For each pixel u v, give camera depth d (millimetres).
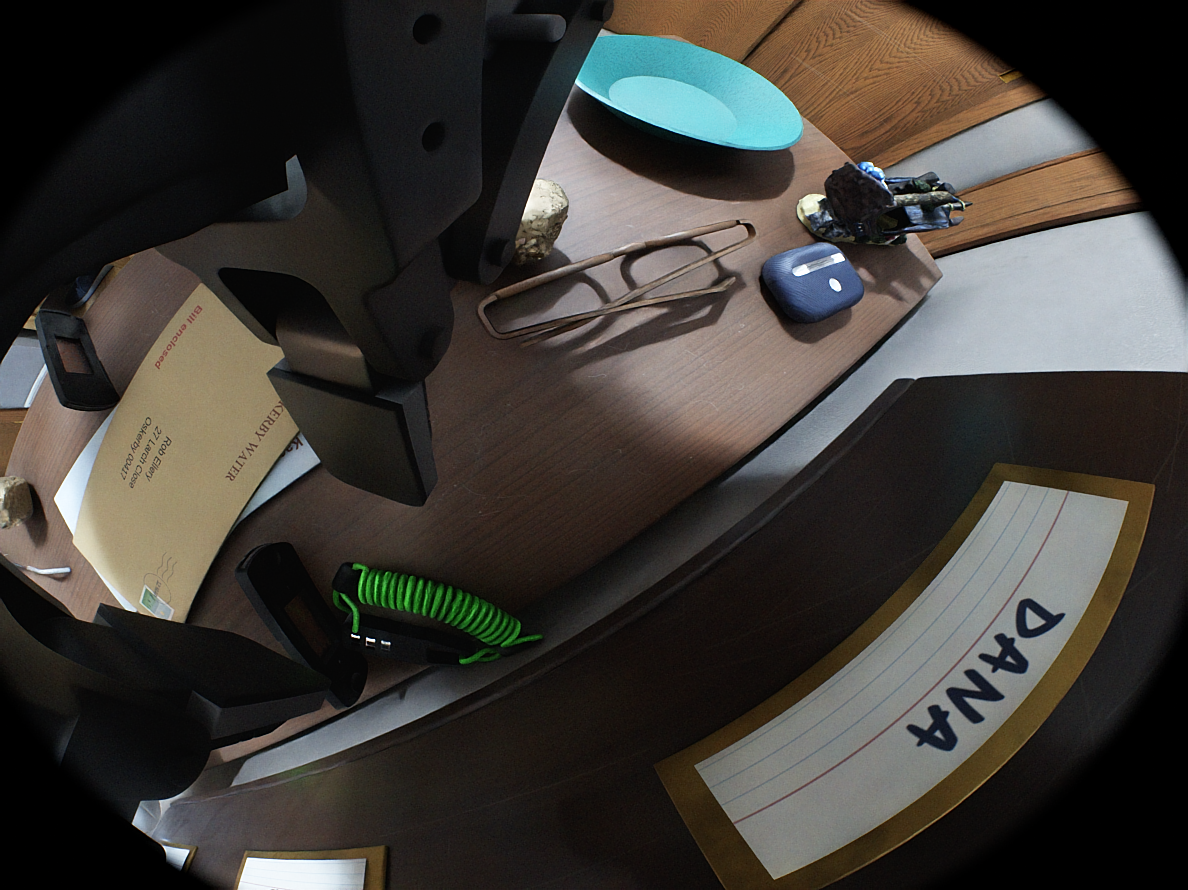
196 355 137
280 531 164
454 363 170
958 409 61
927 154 617
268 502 161
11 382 337
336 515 168
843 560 54
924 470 57
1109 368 63
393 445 55
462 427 175
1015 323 134
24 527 112
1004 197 486
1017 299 145
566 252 172
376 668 179
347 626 162
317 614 161
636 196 174
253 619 164
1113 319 66
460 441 175
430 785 51
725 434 197
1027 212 457
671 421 191
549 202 127
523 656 179
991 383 57
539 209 127
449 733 66
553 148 162
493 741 58
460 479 177
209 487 146
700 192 179
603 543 192
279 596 136
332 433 57
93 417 130
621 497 191
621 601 179
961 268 246
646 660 61
